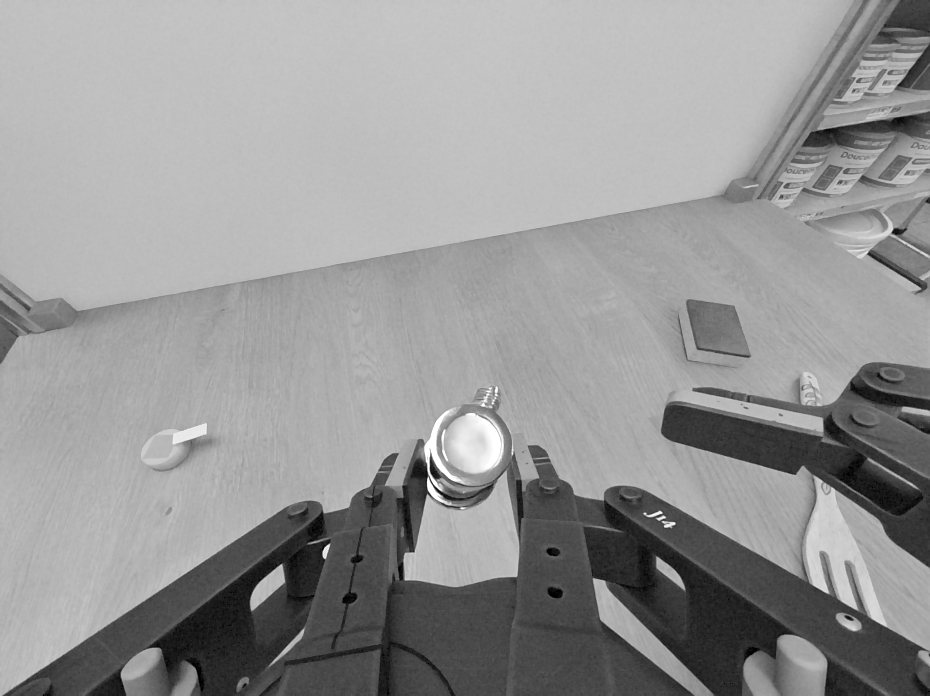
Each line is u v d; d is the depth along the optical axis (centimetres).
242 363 56.0
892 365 10.6
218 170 53.4
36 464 46.8
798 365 52.5
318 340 58.4
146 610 6.6
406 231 68.6
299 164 55.4
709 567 6.5
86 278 60.5
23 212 51.3
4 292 57.4
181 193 54.4
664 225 74.9
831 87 64.0
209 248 61.8
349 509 9.3
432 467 12.6
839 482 10.6
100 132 46.8
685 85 60.9
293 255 66.6
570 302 61.9
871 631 5.2
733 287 62.9
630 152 67.7
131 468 46.1
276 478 44.7
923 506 8.9
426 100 53.2
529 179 66.8
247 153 52.6
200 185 54.3
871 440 9.4
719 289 62.7
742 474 43.2
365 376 53.8
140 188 52.6
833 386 50.2
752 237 71.5
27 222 52.4
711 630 6.5
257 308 63.5
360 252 69.6
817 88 64.0
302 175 56.7
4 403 52.8
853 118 93.0
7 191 49.1
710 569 6.5
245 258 64.8
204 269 64.4
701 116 65.8
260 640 8.0
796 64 62.8
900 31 90.2
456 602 6.4
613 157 67.6
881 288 61.7
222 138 50.5
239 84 46.7
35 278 58.5
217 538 40.7
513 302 62.4
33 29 39.1
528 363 54.3
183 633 6.4
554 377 52.6
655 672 5.0
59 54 40.9
